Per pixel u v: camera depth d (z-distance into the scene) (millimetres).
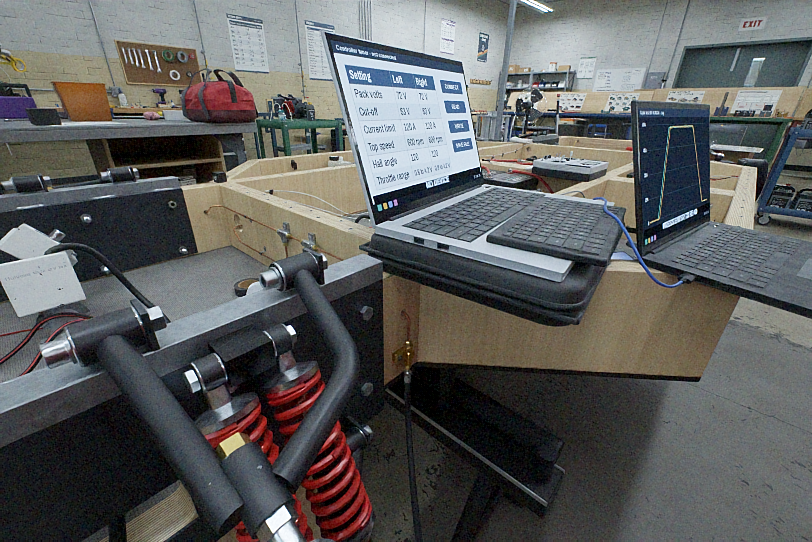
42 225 751
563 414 1227
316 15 5438
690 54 7393
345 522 330
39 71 3565
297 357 392
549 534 881
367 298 449
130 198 848
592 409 1249
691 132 605
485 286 387
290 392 314
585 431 1164
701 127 633
